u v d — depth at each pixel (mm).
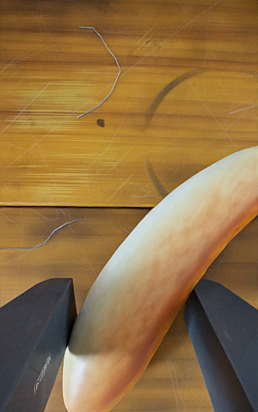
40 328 73
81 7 143
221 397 69
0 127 135
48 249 129
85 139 135
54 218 131
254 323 79
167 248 90
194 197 94
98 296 93
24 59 139
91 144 135
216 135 137
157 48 141
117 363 89
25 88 138
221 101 139
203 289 100
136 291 89
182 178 134
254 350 67
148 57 141
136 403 123
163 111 138
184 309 117
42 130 136
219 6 144
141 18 143
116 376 90
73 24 142
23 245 129
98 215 132
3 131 135
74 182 133
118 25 142
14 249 129
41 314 80
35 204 133
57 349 85
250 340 71
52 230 130
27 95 137
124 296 89
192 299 102
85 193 133
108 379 89
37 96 137
